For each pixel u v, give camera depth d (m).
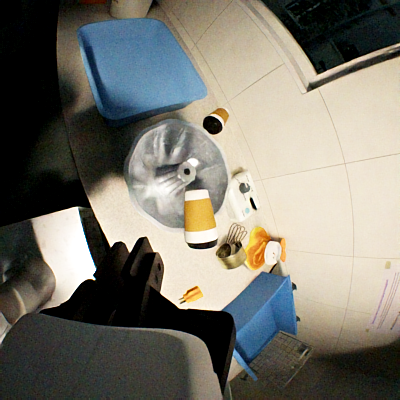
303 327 0.648
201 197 0.304
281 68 0.326
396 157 0.186
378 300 0.270
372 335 0.272
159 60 0.443
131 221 0.384
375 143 0.223
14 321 0.119
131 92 0.394
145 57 0.417
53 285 0.348
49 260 0.368
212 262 0.489
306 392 0.391
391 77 0.120
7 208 0.656
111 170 0.367
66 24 0.251
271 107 0.415
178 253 0.438
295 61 0.325
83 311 0.055
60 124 0.909
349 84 0.214
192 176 0.350
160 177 0.395
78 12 0.263
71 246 0.417
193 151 0.434
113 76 0.366
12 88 0.599
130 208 0.386
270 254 0.522
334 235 0.400
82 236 0.441
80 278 0.416
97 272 0.076
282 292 0.534
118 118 0.298
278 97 0.382
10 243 0.291
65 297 0.374
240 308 0.458
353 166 0.293
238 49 0.381
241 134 0.552
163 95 0.445
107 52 0.350
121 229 0.370
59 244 0.395
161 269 0.101
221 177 0.429
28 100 0.723
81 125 0.328
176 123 0.355
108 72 0.357
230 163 0.555
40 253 0.353
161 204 0.414
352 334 0.368
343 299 0.407
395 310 0.200
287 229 0.556
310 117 0.338
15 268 0.246
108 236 0.352
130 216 0.384
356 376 0.272
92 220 0.905
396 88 0.122
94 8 0.296
